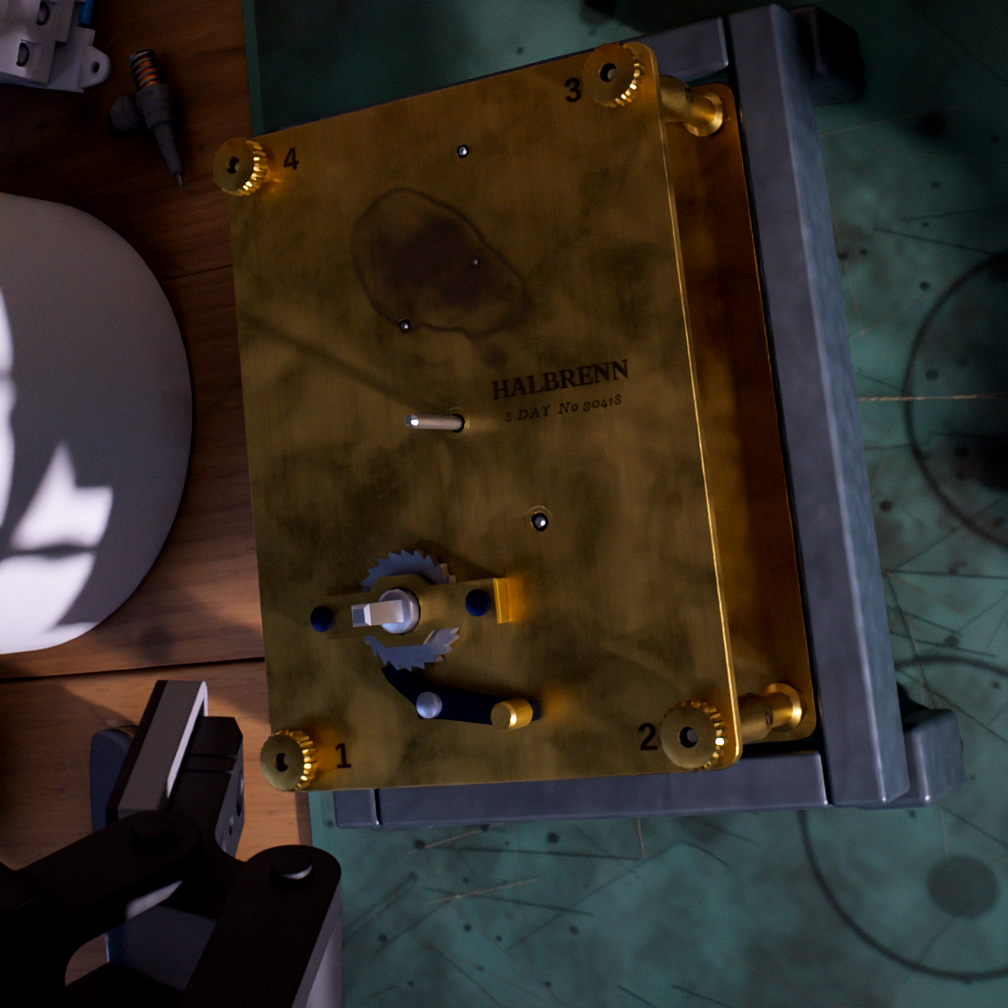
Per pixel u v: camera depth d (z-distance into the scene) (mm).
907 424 479
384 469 433
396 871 534
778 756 424
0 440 516
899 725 428
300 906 211
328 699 432
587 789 446
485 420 421
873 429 484
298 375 448
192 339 597
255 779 564
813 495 428
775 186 443
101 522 559
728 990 482
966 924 455
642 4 533
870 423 484
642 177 411
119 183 621
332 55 583
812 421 431
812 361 433
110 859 219
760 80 449
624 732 395
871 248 490
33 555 539
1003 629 460
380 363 437
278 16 595
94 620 593
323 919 209
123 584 585
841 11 503
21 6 603
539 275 420
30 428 526
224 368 589
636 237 409
